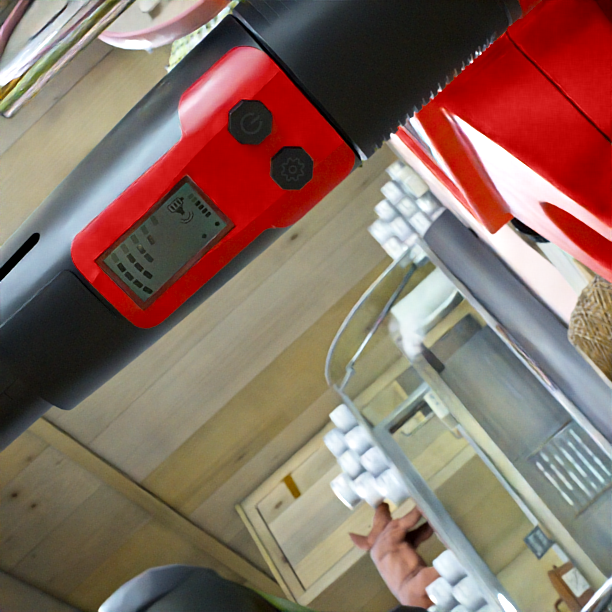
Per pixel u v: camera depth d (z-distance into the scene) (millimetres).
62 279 258
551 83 337
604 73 334
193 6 648
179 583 85
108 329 261
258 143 254
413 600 3365
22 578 5464
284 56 253
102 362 267
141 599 84
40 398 271
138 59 4451
